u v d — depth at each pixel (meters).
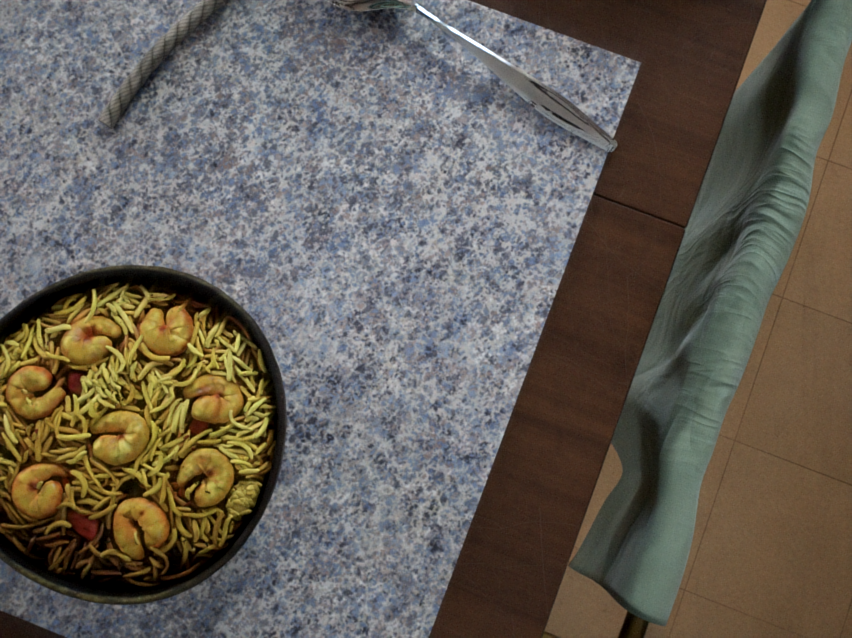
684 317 0.546
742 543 1.121
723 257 0.517
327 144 0.405
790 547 1.120
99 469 0.331
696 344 0.474
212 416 0.333
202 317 0.343
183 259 0.398
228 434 0.337
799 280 1.167
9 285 0.396
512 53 0.411
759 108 0.555
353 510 0.383
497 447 0.386
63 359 0.335
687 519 0.447
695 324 0.510
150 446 0.330
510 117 0.407
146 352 0.336
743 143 0.581
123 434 0.331
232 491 0.335
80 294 0.348
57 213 0.401
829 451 1.137
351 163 0.404
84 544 0.331
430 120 0.407
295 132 0.406
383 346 0.392
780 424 1.142
